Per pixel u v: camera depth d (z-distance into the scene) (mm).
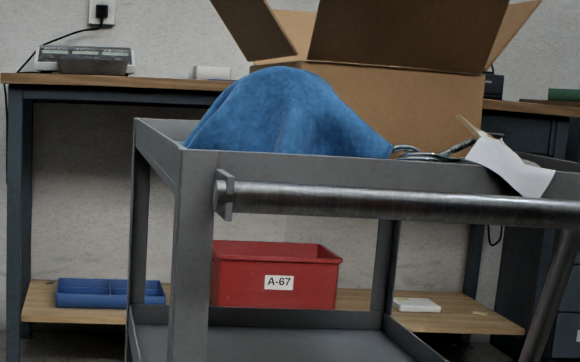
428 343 3386
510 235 3253
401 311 2985
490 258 3334
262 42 1019
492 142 796
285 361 1422
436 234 3297
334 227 3268
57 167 3153
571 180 789
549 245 2721
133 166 1505
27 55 3041
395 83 913
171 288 813
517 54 3127
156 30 3042
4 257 3230
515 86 3159
